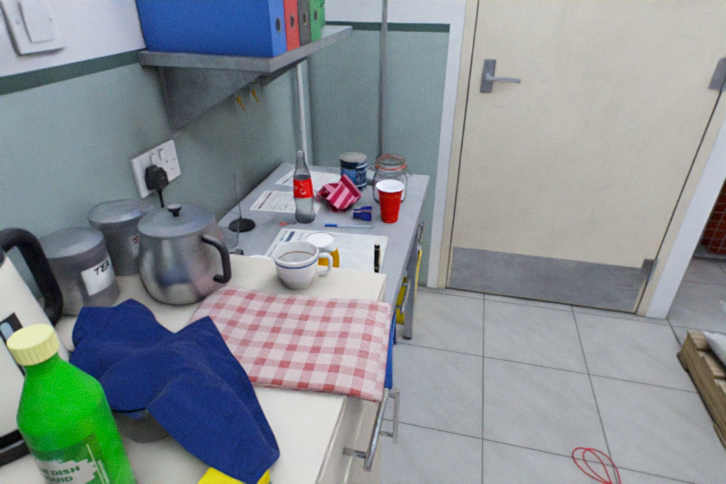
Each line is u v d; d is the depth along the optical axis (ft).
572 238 6.741
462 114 6.230
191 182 3.995
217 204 4.457
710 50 5.320
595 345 6.535
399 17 5.849
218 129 4.323
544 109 5.986
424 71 6.084
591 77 5.697
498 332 6.752
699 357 5.850
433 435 5.254
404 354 6.354
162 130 3.550
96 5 2.846
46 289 2.154
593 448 5.139
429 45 5.921
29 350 1.251
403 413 5.509
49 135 2.626
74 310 2.502
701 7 5.155
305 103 6.466
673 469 4.948
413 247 5.847
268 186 5.213
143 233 2.453
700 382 5.770
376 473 3.581
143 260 2.523
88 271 2.442
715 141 5.744
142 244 2.500
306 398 2.036
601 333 6.752
